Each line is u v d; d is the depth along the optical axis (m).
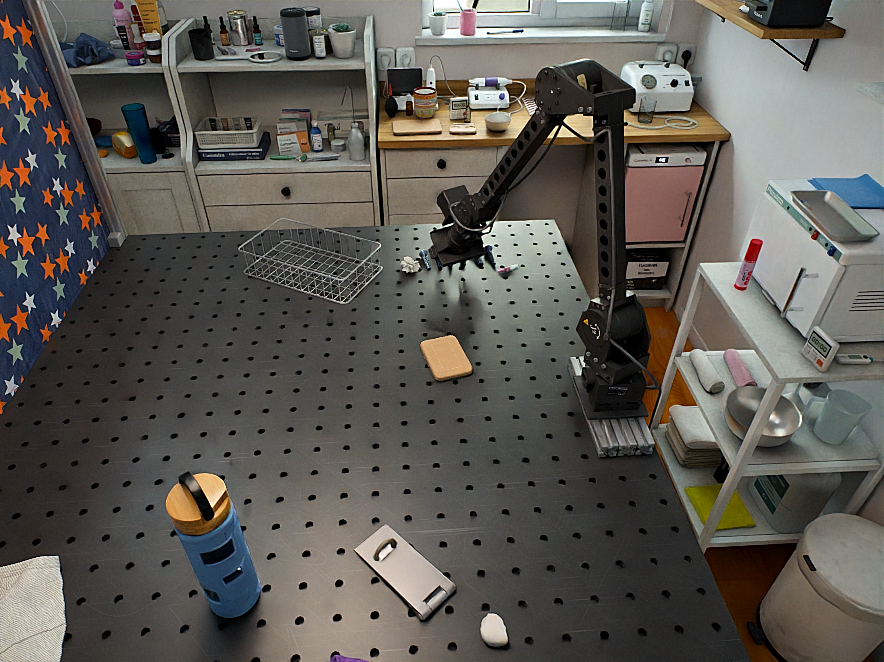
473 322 1.375
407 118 2.415
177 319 1.384
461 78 2.602
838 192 1.462
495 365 1.265
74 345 1.314
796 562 1.544
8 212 1.210
